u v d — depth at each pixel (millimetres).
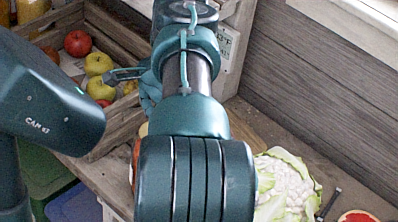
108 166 1275
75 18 1507
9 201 566
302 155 1370
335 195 1283
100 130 516
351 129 1320
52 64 543
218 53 698
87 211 1666
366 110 1264
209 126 555
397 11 1136
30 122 452
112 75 902
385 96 1210
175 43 683
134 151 1152
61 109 464
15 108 441
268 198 1113
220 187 487
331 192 1297
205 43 685
